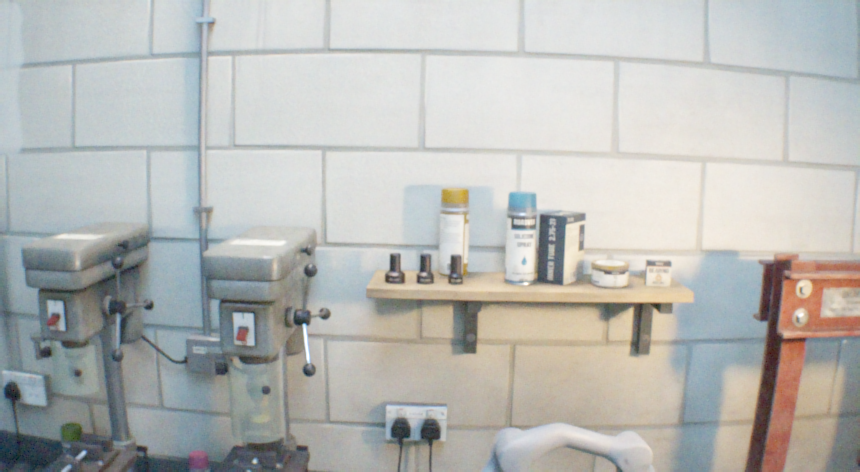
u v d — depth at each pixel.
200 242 1.679
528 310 1.710
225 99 1.659
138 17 1.636
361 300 1.716
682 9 1.605
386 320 1.721
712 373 1.722
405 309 1.716
